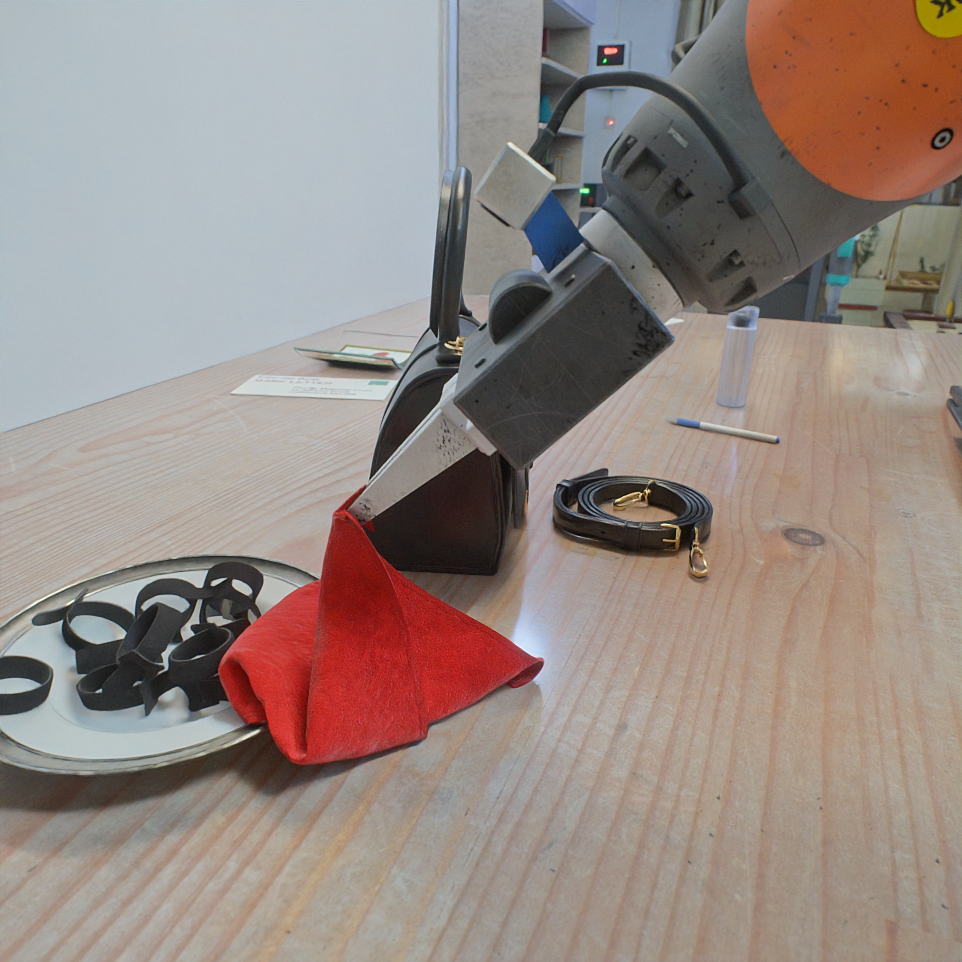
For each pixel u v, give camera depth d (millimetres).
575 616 535
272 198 1252
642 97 4333
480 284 3319
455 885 332
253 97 1171
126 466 784
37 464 784
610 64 4244
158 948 303
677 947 307
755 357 1307
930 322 2909
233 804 372
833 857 349
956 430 947
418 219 1744
